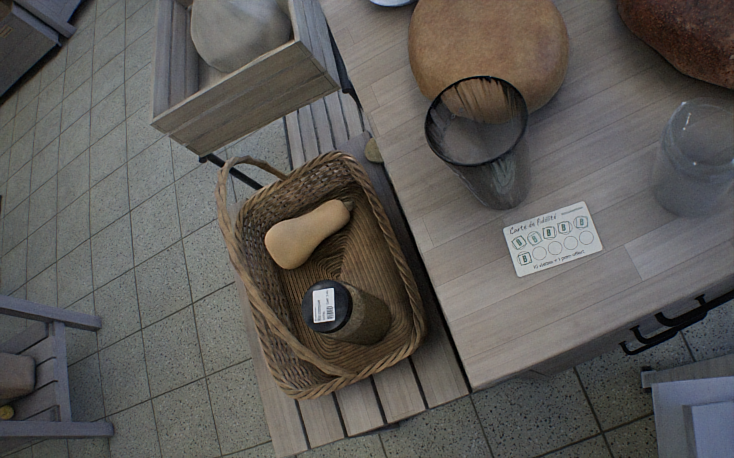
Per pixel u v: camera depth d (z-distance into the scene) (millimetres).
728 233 418
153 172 2203
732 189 427
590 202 484
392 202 946
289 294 969
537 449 1227
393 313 871
